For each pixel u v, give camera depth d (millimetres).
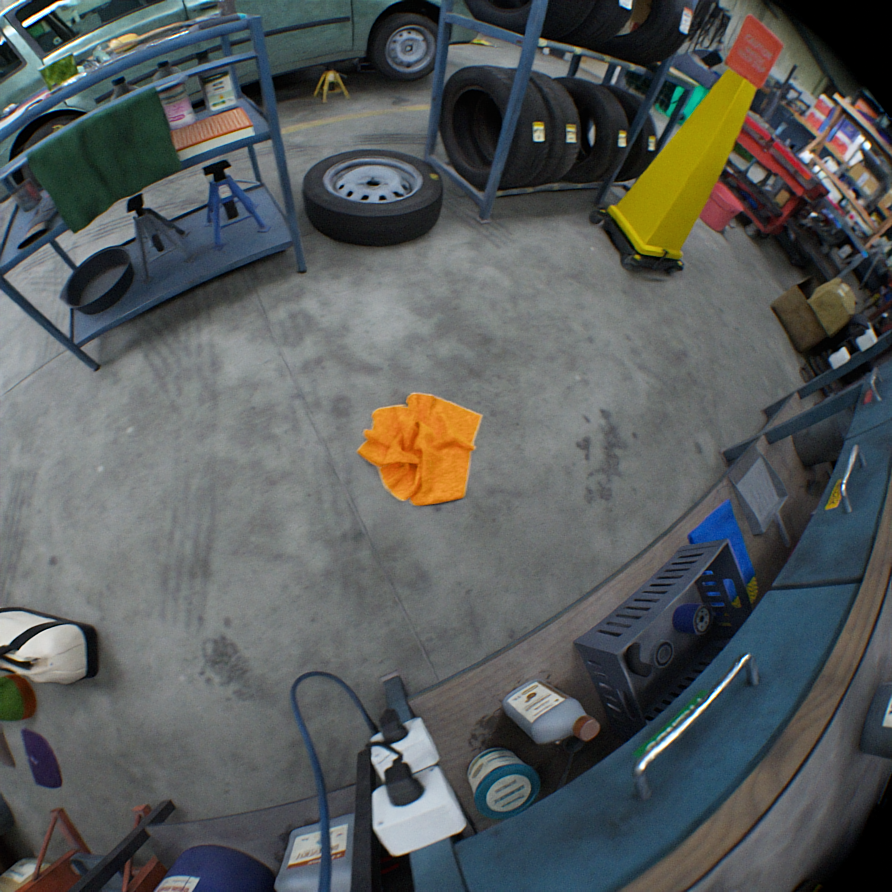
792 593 218
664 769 169
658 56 531
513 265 1259
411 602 930
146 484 1032
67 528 992
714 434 1050
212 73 661
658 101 896
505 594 928
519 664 671
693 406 1084
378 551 970
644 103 796
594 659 607
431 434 1019
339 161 1244
